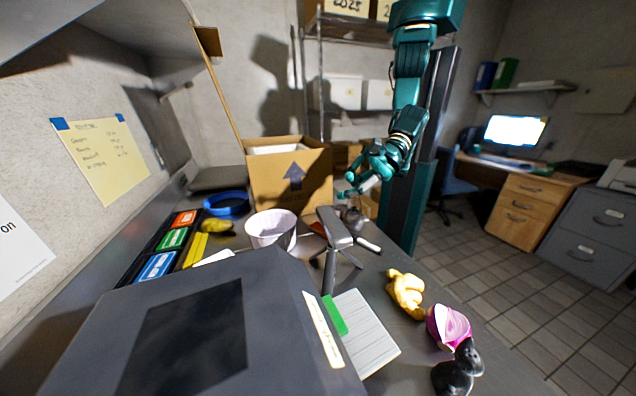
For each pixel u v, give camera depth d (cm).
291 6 142.8
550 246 169.8
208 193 94.7
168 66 88.4
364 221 71.5
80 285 37.0
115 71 63.2
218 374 14.7
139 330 17.7
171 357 15.7
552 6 184.5
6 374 25.4
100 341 16.8
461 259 177.2
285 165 63.6
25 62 36.9
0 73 32.7
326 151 67.8
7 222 29.7
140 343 16.6
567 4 176.1
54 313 32.0
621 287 149.6
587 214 147.0
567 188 149.5
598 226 143.1
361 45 172.2
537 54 199.2
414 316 37.5
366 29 144.0
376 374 30.9
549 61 192.4
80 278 37.2
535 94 205.8
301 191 70.2
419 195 93.2
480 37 214.7
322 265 52.0
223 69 143.5
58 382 14.4
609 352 110.5
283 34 148.0
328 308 26.8
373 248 56.1
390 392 29.0
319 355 16.6
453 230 218.1
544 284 152.4
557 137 196.5
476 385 29.7
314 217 74.1
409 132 43.0
